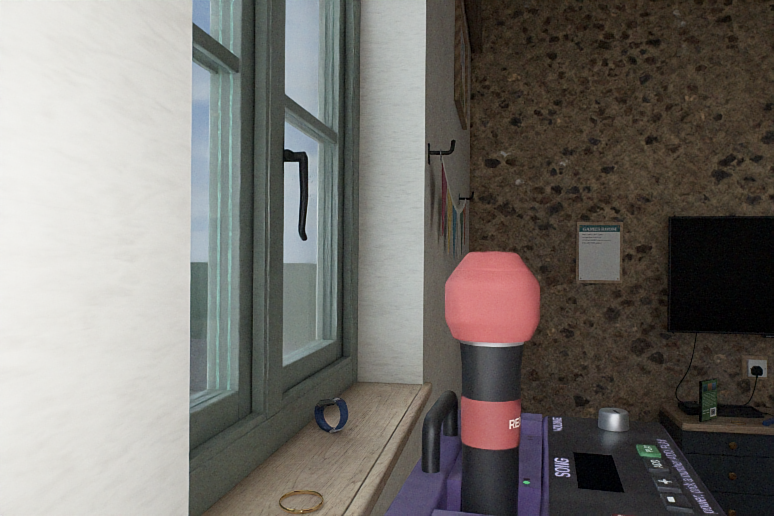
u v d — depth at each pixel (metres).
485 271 0.395
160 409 0.320
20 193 0.225
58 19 0.244
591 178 3.457
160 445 0.321
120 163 0.285
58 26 0.244
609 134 3.432
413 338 1.437
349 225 1.394
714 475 2.918
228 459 0.762
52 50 0.241
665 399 3.389
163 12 0.320
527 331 0.398
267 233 0.889
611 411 0.592
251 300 0.886
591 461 0.495
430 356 1.596
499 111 3.540
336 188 1.357
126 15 0.288
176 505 0.337
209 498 0.713
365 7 1.456
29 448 0.231
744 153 3.321
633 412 3.418
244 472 0.811
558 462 0.493
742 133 3.325
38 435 0.235
